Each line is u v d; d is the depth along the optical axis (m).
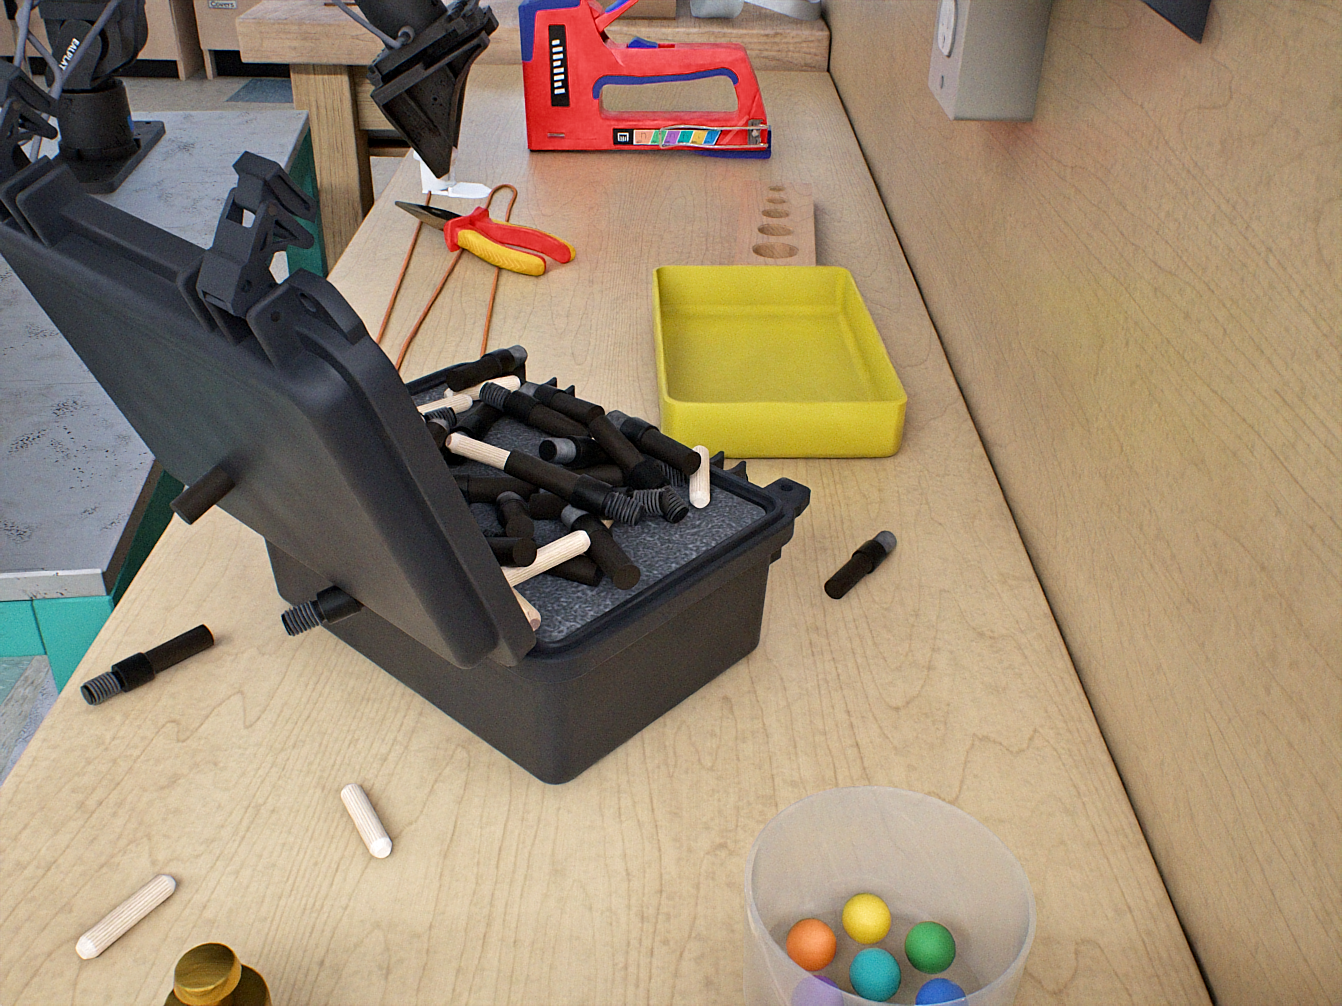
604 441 0.512
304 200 0.318
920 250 0.917
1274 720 0.372
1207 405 0.423
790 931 0.403
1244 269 0.398
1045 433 0.604
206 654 0.540
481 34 0.976
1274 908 0.369
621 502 0.471
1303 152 0.362
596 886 0.437
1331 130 0.347
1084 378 0.549
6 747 1.531
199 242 1.004
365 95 1.566
